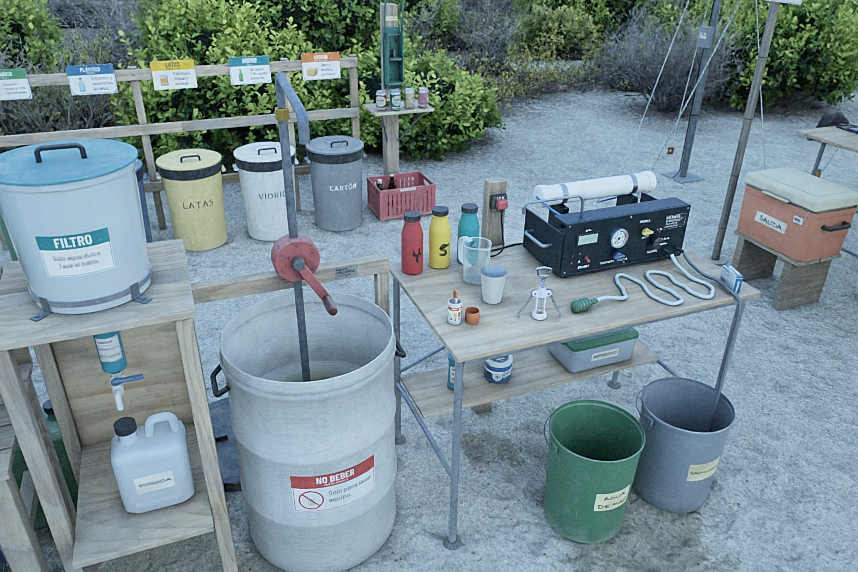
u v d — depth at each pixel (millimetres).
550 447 2094
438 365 3061
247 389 1755
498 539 2200
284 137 1740
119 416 2048
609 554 2153
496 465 2500
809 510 2325
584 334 1919
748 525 2264
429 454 2548
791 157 5891
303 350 2053
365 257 2104
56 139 3880
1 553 1993
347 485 1921
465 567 2103
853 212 3319
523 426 2696
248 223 4228
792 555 2158
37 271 1478
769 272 3865
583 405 2262
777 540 2210
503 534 2218
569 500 2128
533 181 5263
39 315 1515
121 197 1484
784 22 6944
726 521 2278
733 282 2102
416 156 5580
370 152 5875
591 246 2152
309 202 4814
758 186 3501
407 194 4500
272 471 1877
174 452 1763
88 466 1970
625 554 2154
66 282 1484
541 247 2239
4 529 1602
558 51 9823
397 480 2425
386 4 4214
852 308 3564
